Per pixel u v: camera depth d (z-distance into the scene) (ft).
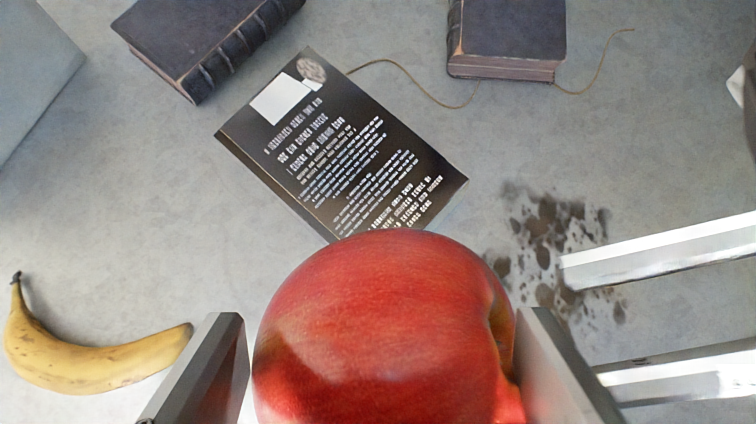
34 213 1.465
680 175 1.478
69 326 1.372
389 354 0.389
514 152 1.504
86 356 1.254
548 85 1.567
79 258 1.426
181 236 1.441
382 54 1.604
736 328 1.352
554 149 1.505
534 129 1.525
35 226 1.454
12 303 1.338
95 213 1.464
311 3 1.662
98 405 1.313
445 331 0.399
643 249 0.421
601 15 1.638
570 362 0.370
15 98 1.443
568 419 0.336
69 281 1.407
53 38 1.465
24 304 1.351
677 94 1.554
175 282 1.404
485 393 0.400
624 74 1.575
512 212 1.451
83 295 1.396
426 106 1.550
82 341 1.360
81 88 1.582
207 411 0.353
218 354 0.392
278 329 0.440
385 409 0.381
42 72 1.486
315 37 1.624
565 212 1.450
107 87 1.582
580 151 1.503
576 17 1.637
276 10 1.540
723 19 1.631
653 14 1.638
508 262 1.409
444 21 1.637
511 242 1.426
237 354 0.430
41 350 1.253
